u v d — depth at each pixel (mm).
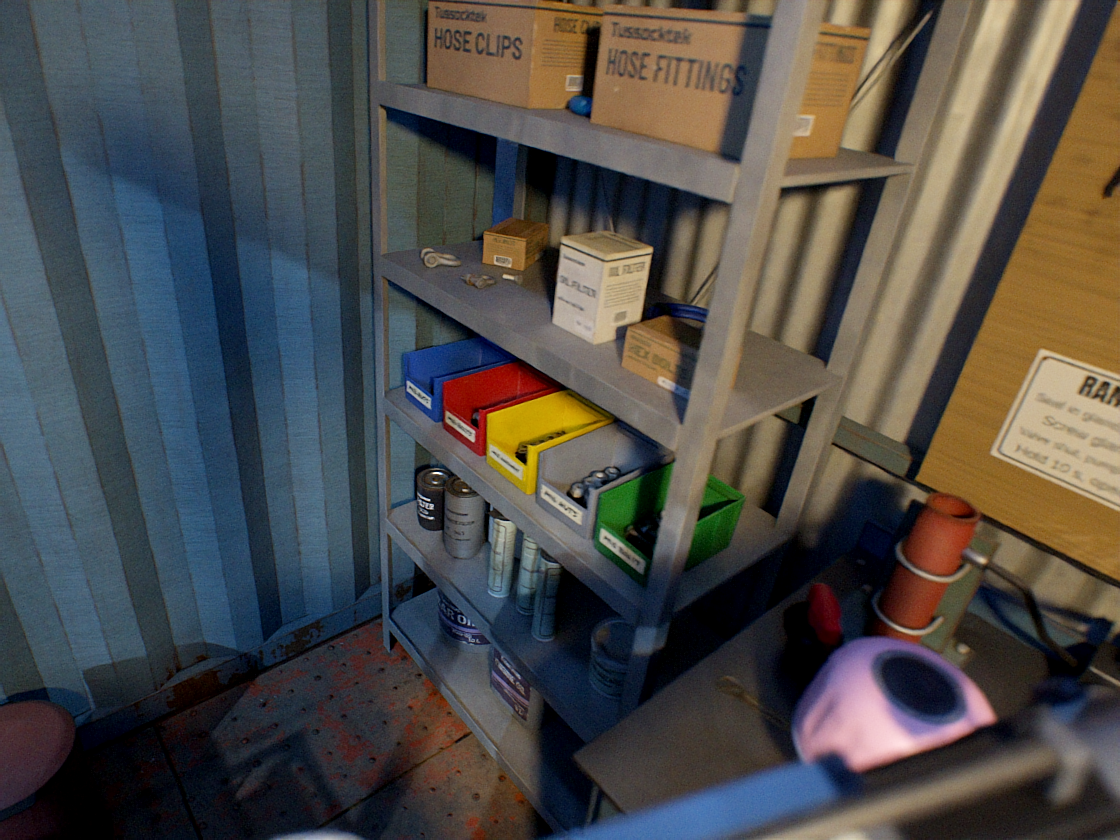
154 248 1327
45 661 1570
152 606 1672
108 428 1426
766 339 1266
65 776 1332
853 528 1322
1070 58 908
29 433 1323
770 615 1076
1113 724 354
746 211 788
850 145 1149
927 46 1025
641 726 884
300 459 1770
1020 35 938
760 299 1346
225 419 1564
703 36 870
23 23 1079
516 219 1581
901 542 981
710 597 1652
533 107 1160
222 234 1407
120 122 1212
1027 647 1062
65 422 1347
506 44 1152
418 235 1681
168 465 1560
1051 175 879
